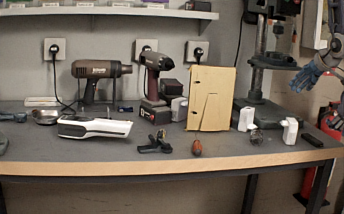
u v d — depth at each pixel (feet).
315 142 3.358
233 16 4.636
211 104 3.517
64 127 3.071
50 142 3.002
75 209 4.950
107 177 2.892
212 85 3.481
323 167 3.520
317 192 3.594
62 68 4.258
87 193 4.924
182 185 5.284
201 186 5.378
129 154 2.923
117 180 2.924
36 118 3.512
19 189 4.629
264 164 3.150
